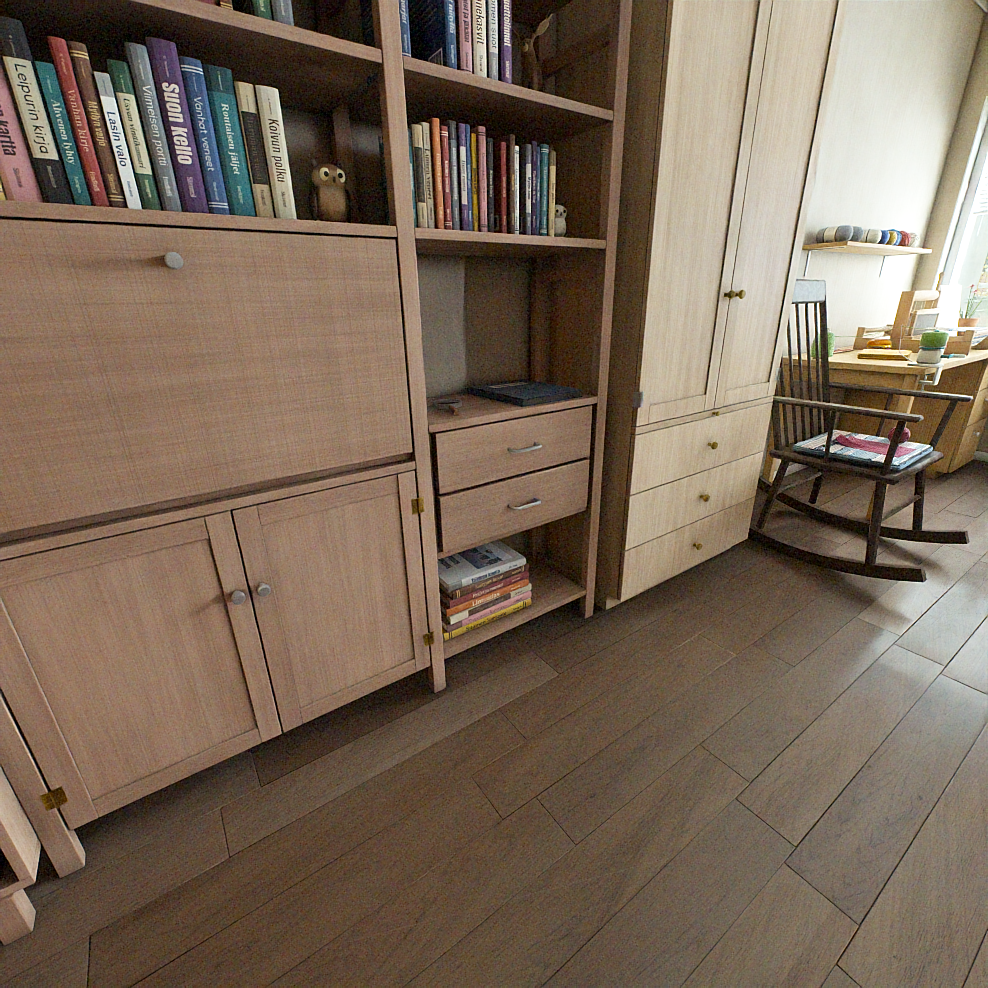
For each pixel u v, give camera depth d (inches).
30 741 34.56
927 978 31.68
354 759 47.84
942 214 123.37
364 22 40.16
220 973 32.69
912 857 38.48
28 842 35.03
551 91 56.61
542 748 48.55
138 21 29.16
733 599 71.66
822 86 59.75
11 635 32.22
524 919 35.17
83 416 31.12
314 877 38.05
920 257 128.52
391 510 45.93
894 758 46.69
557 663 59.85
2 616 31.67
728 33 48.97
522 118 46.11
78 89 30.44
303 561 42.44
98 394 31.23
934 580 75.23
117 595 35.19
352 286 38.07
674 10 44.26
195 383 34.04
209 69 30.85
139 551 35.02
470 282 57.73
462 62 39.62
